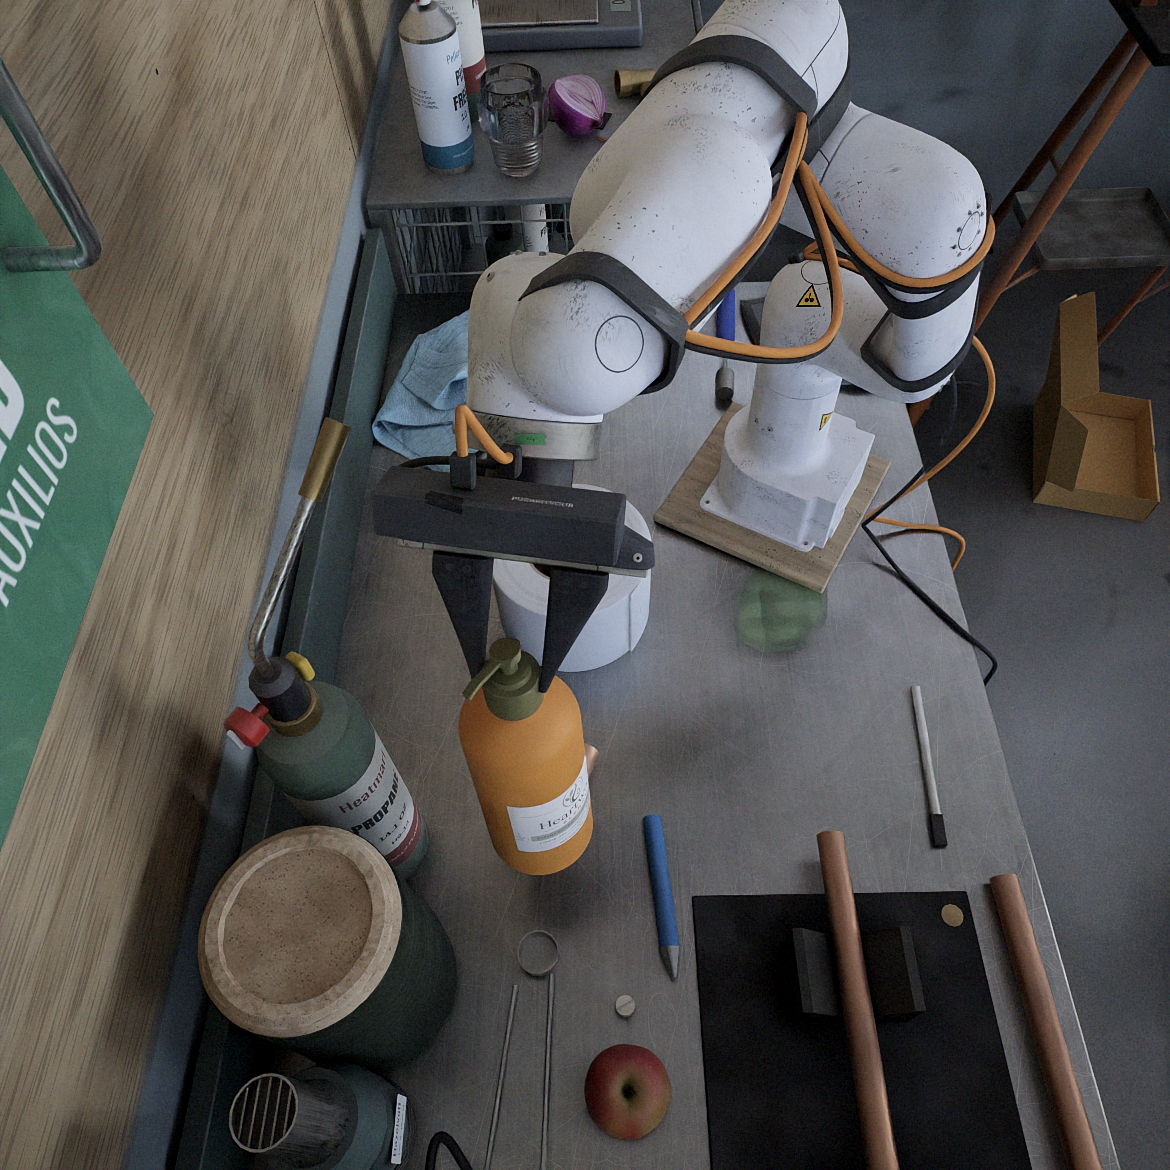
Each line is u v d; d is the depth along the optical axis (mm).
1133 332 2387
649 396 1097
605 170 476
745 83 482
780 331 782
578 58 1308
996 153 2412
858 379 759
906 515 984
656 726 857
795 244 2637
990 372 793
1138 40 1538
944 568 945
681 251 435
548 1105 682
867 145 547
